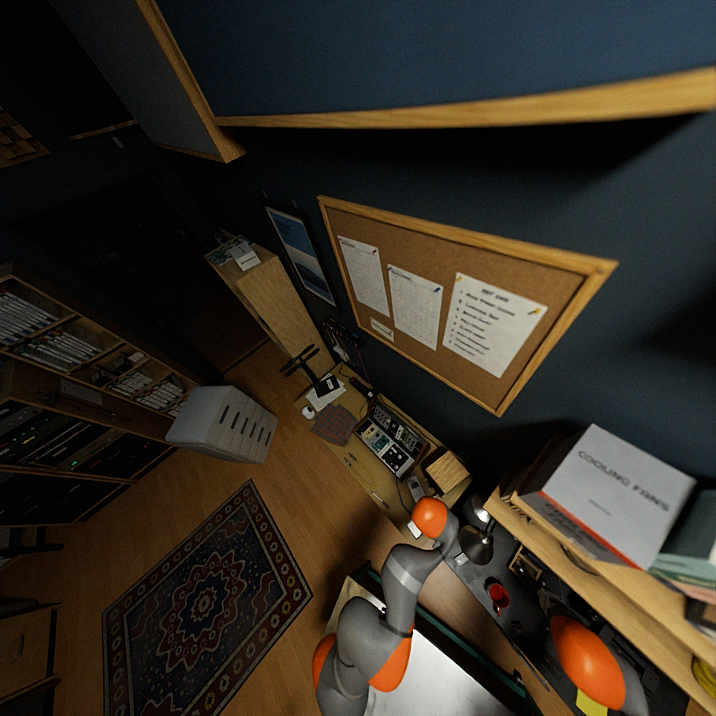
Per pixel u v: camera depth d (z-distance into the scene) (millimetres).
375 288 902
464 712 1074
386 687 680
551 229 401
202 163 1398
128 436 2401
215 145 888
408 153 488
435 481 1263
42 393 1898
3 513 2108
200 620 1943
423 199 529
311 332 1987
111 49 1019
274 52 459
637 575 521
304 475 2389
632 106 224
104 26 926
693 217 301
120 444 2392
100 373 2238
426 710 1095
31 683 1863
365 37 338
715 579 394
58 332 1894
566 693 987
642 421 514
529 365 602
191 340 4040
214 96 696
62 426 2023
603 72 227
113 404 2479
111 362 2421
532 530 844
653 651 677
